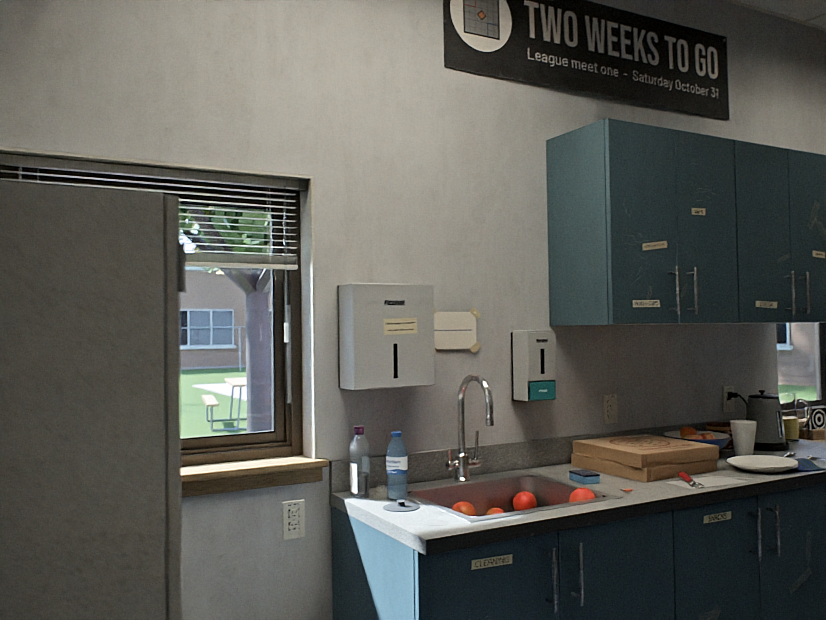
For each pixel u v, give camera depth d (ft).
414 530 6.095
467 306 8.502
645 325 9.856
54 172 6.781
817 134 11.822
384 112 8.061
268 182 7.510
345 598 7.240
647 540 7.178
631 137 8.337
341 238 7.768
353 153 7.866
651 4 10.102
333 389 7.670
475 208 8.598
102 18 6.699
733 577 7.756
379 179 8.006
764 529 8.019
